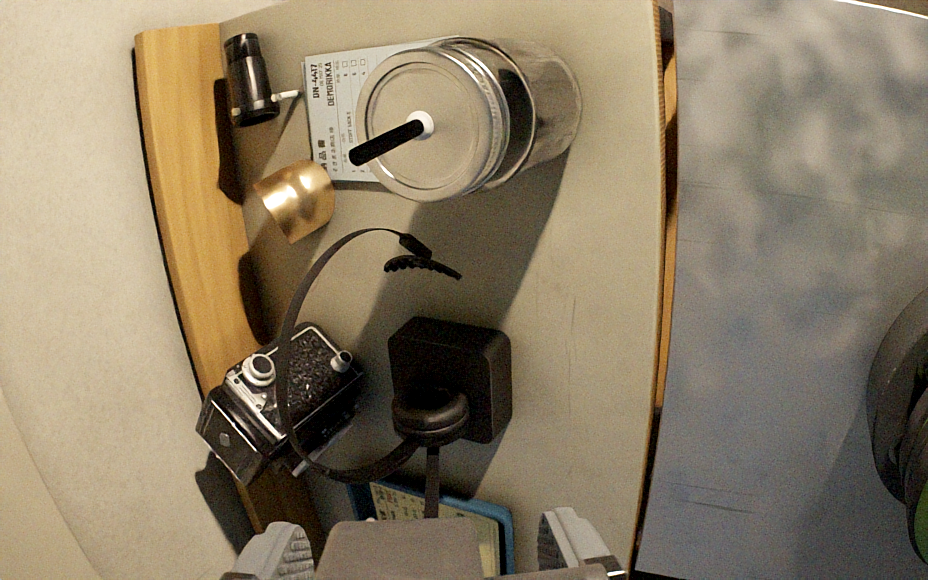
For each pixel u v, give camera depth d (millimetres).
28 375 366
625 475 447
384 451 571
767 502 402
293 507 642
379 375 531
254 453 432
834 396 347
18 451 246
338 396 508
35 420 371
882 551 359
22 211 349
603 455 450
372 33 402
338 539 111
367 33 404
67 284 398
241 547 603
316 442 483
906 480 246
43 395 380
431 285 465
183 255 479
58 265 388
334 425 494
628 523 464
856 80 268
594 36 333
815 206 312
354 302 511
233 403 438
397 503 578
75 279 405
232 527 591
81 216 403
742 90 309
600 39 332
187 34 436
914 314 282
